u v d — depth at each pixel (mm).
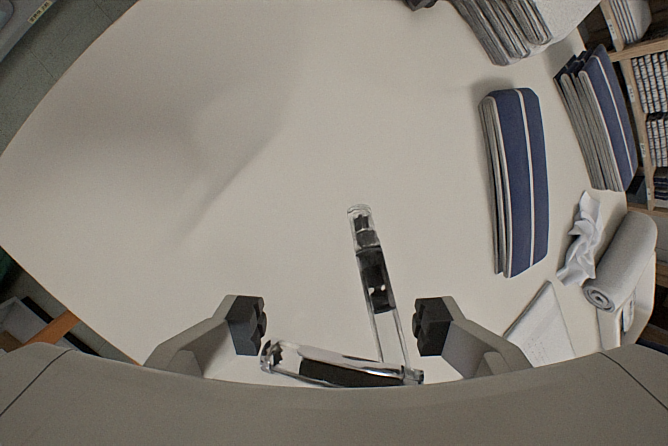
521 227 232
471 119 219
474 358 76
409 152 208
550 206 275
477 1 175
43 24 567
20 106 600
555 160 265
